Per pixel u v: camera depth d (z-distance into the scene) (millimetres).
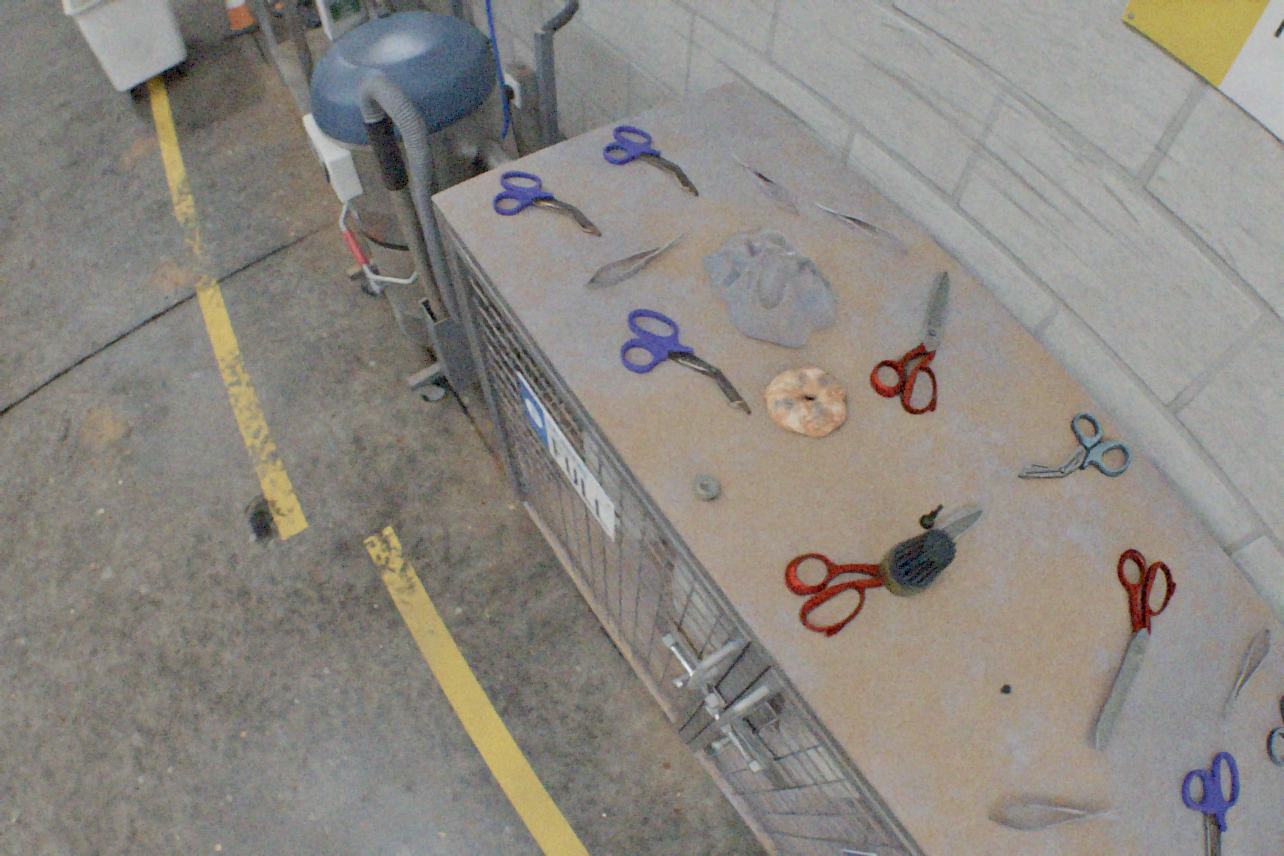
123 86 2623
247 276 2186
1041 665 655
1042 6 642
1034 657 660
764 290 855
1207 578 703
